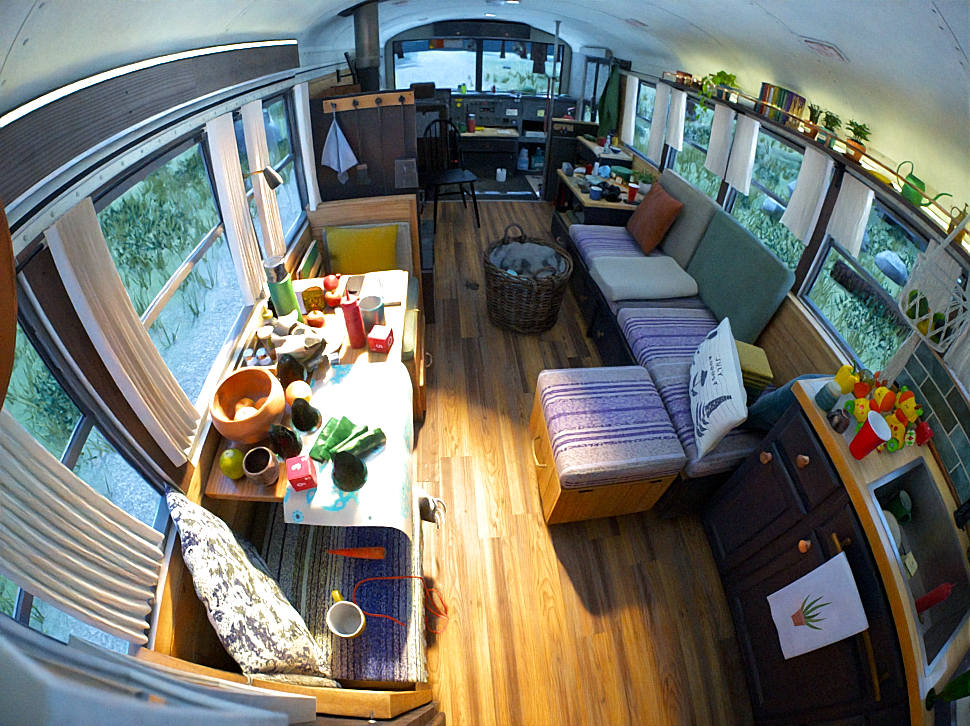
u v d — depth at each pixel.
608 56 2.856
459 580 1.414
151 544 0.585
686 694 1.032
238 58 0.809
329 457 0.930
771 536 1.000
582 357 2.279
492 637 1.258
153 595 0.536
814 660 0.667
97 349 0.482
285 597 0.819
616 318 1.980
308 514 0.852
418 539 1.057
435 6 2.024
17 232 0.280
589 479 1.248
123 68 0.384
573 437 1.320
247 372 0.984
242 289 1.102
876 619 0.490
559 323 2.491
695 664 1.112
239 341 1.145
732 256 1.671
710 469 1.276
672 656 1.152
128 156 0.521
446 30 3.366
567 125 3.336
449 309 2.569
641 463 1.255
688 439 1.339
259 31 0.852
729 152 1.739
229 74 0.789
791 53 0.820
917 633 0.342
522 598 1.364
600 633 1.251
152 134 0.575
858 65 0.517
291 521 0.849
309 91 1.553
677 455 1.272
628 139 2.881
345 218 1.758
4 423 0.260
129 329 0.557
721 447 1.297
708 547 1.460
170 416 0.700
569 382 1.496
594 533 1.546
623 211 2.512
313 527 1.039
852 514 0.676
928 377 0.721
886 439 0.610
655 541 1.503
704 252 1.883
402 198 1.715
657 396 1.458
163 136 0.621
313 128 1.539
